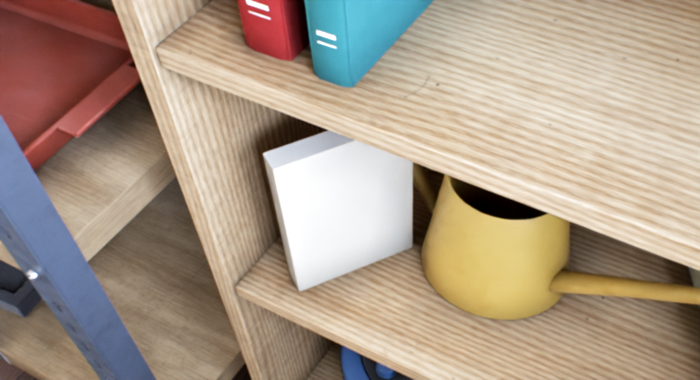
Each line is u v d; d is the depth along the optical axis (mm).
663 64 482
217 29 517
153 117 735
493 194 749
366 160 632
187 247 1119
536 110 461
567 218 430
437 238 689
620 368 674
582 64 484
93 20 796
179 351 1016
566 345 689
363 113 464
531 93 470
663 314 705
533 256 648
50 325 1047
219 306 1056
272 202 734
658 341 689
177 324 1041
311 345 978
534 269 660
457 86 476
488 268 661
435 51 496
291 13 472
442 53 495
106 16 783
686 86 469
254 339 828
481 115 460
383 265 748
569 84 473
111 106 701
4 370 1129
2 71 777
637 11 514
